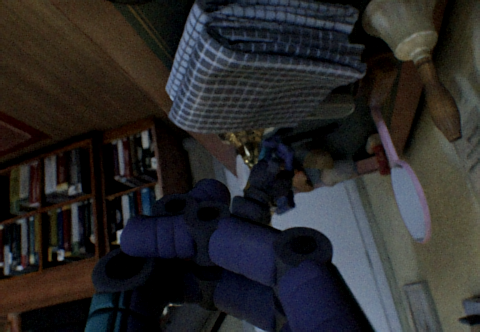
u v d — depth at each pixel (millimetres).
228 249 76
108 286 73
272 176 442
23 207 2248
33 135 2148
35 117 2002
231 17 321
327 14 363
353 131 684
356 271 2024
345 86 530
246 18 331
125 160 2153
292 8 351
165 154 2198
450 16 462
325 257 69
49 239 2083
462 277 735
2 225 2221
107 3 322
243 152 544
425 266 1085
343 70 353
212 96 362
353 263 2040
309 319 60
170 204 97
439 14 421
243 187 627
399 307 1912
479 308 600
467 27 426
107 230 2044
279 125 465
